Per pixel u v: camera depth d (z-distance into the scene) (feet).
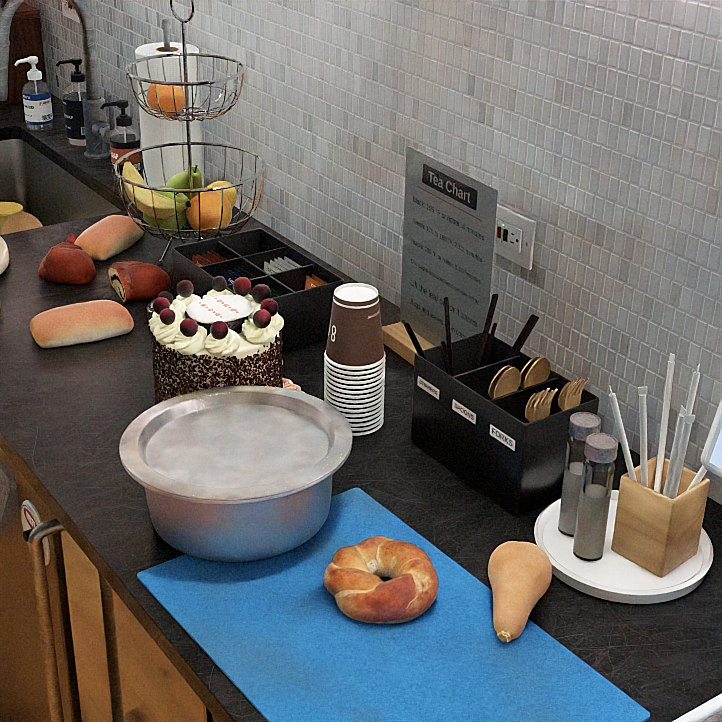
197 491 4.211
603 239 5.072
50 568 5.391
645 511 4.365
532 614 4.261
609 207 4.997
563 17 4.946
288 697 3.858
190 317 5.176
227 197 6.955
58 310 6.019
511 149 5.411
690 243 4.685
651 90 4.657
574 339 5.378
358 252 6.676
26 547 5.650
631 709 3.844
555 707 3.844
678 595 4.342
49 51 9.755
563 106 5.073
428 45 5.717
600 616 4.260
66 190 8.661
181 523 4.363
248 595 4.301
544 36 5.063
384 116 6.153
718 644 4.144
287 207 7.203
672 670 4.025
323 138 6.683
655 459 4.510
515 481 4.713
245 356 5.077
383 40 6.000
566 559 4.498
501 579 4.185
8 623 6.352
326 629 4.149
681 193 4.660
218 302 5.269
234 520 4.300
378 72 6.102
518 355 5.113
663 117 4.640
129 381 5.687
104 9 8.668
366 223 6.537
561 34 4.979
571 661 4.034
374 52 6.088
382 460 5.126
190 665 3.998
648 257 4.885
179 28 7.781
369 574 4.230
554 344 5.499
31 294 6.513
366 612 4.130
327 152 6.685
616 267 5.049
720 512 4.840
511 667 4.002
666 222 4.760
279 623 4.172
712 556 4.491
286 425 4.724
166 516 4.402
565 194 5.195
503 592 4.147
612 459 4.283
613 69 4.791
